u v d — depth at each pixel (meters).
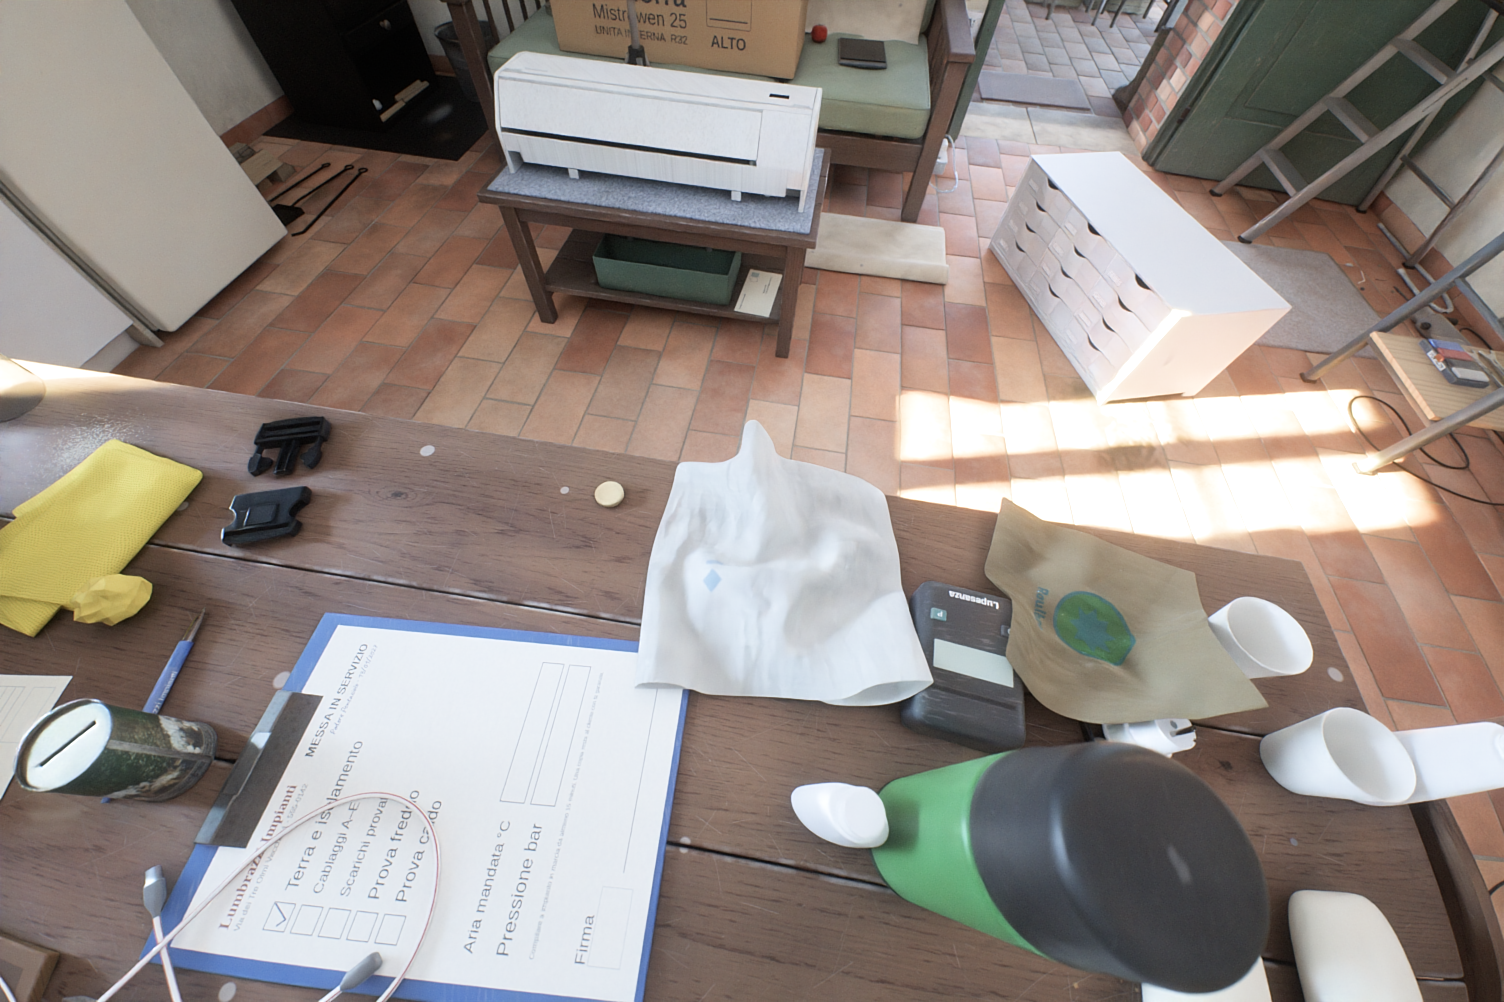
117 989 0.315
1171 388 1.673
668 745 0.414
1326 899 0.351
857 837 0.283
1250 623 0.459
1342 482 1.561
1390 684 1.235
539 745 0.411
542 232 2.068
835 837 0.322
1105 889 0.167
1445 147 2.182
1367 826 0.410
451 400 1.576
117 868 0.361
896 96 1.924
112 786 0.341
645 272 1.606
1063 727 0.439
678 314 1.839
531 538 0.511
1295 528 1.464
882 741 0.427
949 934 0.363
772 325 1.831
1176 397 1.723
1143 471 1.548
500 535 0.512
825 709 0.438
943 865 0.254
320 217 2.051
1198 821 0.178
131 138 1.437
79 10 1.269
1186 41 2.443
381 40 2.320
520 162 1.466
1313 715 0.455
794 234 1.360
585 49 1.980
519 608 0.473
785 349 1.707
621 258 1.717
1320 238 2.304
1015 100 2.940
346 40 2.151
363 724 0.414
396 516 0.518
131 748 0.343
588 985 0.338
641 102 1.300
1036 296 1.914
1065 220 1.743
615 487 0.539
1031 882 0.188
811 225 1.387
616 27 1.910
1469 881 0.388
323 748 0.404
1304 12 2.022
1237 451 1.607
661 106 1.299
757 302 1.677
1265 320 1.464
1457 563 1.426
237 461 0.545
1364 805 0.418
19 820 0.371
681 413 1.589
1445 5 1.812
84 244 1.380
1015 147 2.648
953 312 1.913
